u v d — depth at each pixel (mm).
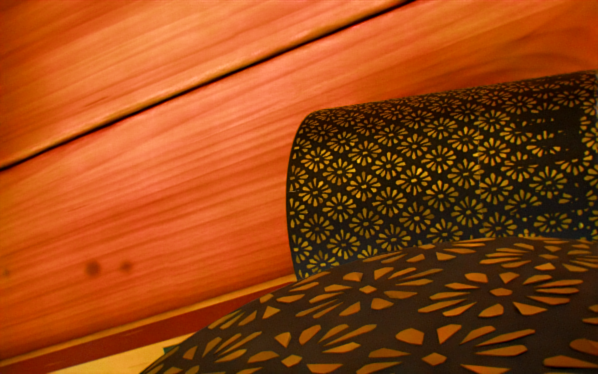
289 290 61
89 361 398
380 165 281
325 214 284
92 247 407
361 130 291
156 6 393
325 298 55
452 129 277
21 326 423
